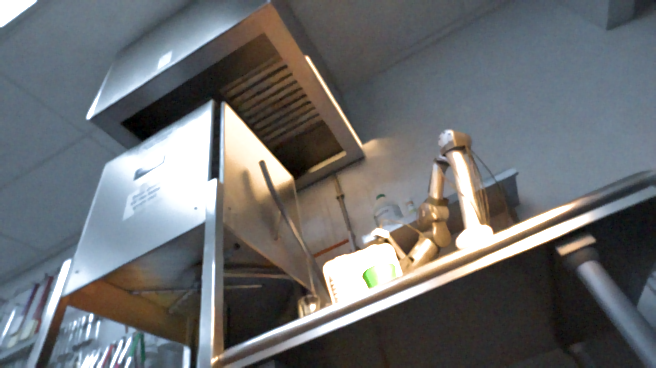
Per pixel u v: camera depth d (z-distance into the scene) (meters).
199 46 1.486
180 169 1.311
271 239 1.345
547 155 1.609
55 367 2.207
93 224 1.371
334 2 2.104
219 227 1.051
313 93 1.743
